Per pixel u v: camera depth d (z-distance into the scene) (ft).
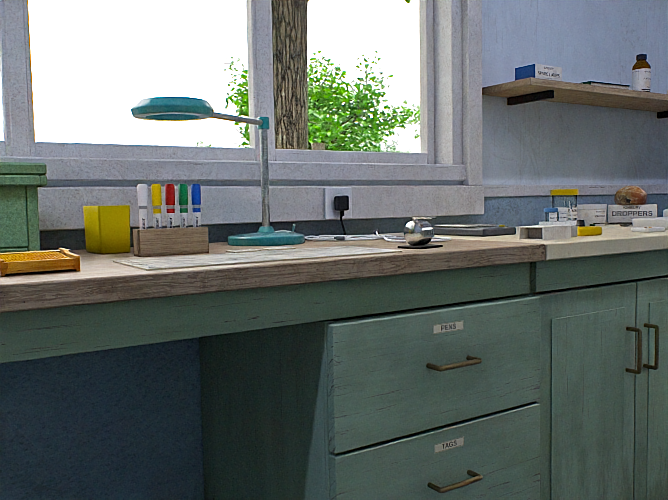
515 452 4.468
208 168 5.248
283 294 3.537
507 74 7.077
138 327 3.125
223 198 5.258
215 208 5.226
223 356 4.891
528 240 4.837
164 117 4.302
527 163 7.311
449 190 6.545
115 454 5.020
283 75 18.421
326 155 6.203
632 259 5.209
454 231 5.671
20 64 4.757
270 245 4.789
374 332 3.778
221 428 4.998
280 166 5.593
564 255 4.587
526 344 4.475
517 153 7.218
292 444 4.063
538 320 4.529
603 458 5.087
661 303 5.408
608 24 7.956
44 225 4.556
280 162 5.594
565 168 7.659
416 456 3.994
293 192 5.597
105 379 4.952
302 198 5.647
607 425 5.094
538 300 4.519
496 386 4.338
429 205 6.415
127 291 2.975
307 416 3.888
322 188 5.750
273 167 5.558
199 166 5.207
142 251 3.982
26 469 4.686
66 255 3.310
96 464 4.947
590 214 6.983
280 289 3.526
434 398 4.050
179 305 3.228
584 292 4.881
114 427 5.006
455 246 4.367
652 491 5.470
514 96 7.020
